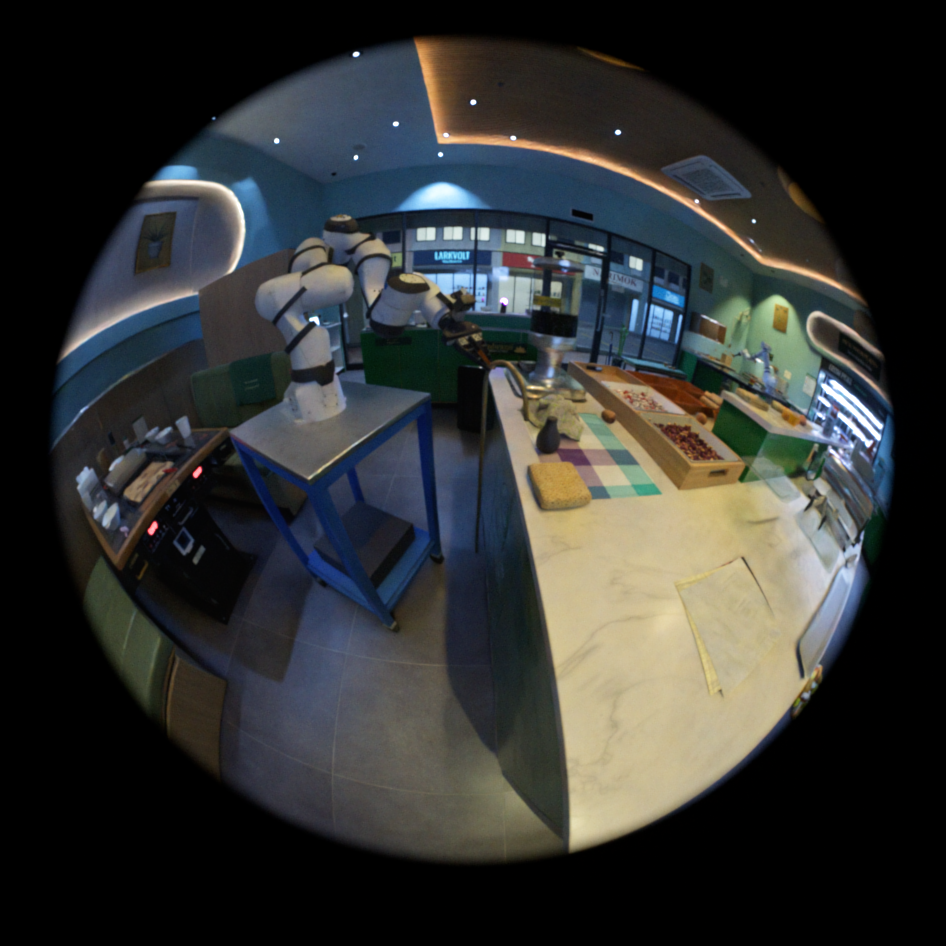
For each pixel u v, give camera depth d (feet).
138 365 2.145
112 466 1.396
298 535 4.140
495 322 7.257
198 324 3.947
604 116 2.071
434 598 3.440
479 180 7.789
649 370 11.857
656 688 0.526
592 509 1.412
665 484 1.591
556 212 8.685
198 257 2.860
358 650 2.603
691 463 1.435
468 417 7.280
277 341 4.364
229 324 3.915
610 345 11.634
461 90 1.869
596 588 0.984
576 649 0.755
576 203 8.256
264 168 2.980
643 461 1.838
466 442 7.118
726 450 1.647
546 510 1.412
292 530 4.215
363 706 1.921
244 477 3.944
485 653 2.738
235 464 3.638
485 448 4.201
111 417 1.472
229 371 4.137
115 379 1.451
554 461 1.810
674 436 1.938
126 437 1.939
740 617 0.628
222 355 4.296
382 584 2.873
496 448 2.832
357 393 2.497
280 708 1.503
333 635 2.717
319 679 2.096
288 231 6.427
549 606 0.931
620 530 1.266
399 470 5.997
